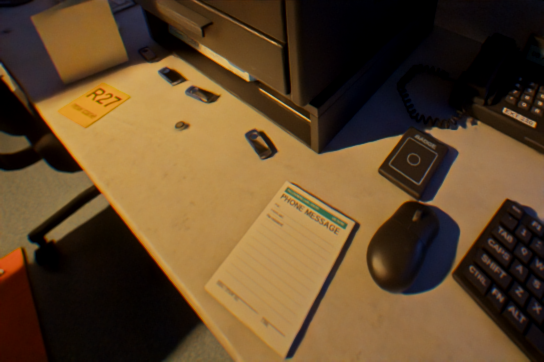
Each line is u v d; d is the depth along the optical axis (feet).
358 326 1.160
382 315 1.188
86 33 2.033
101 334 2.924
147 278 3.276
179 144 1.737
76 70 2.071
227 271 1.260
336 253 1.327
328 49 1.529
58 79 2.094
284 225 1.406
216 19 1.635
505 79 2.080
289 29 1.333
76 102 1.939
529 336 1.116
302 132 1.803
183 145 1.733
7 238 3.517
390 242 1.280
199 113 1.914
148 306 3.097
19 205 3.801
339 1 1.477
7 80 3.901
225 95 2.040
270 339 1.106
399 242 1.277
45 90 2.012
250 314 1.158
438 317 1.190
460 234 1.426
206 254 1.323
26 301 3.059
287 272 1.266
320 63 1.510
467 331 1.161
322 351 1.103
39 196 3.894
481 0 2.665
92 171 1.594
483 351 1.120
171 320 3.021
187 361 2.806
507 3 2.555
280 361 1.079
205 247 1.343
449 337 1.146
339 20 1.528
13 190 3.940
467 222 1.469
